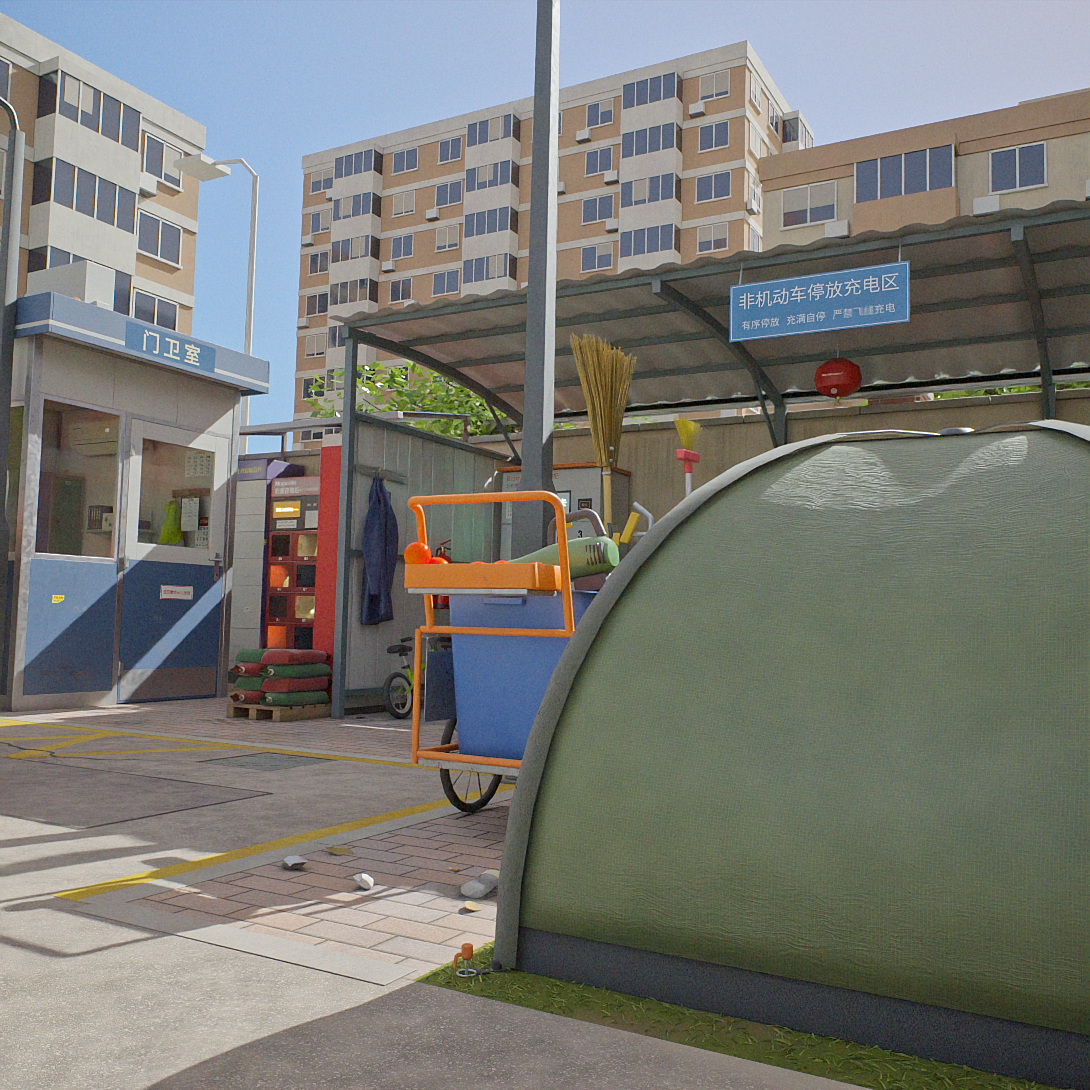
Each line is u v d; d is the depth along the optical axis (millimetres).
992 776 1634
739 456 7909
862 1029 1626
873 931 1614
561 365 7700
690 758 1852
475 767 3073
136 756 4658
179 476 8453
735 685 1911
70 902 2311
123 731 5585
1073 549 1788
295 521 9443
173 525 8315
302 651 6497
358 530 6831
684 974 1773
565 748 1961
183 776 4123
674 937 1778
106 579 7137
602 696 1976
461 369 7986
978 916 1541
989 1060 1535
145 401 7445
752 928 1710
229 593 8118
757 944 1705
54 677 6779
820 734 1807
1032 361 6762
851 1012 1635
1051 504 1885
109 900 2324
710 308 6352
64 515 8842
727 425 7975
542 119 4365
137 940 2056
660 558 2097
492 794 3592
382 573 6821
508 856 1943
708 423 8011
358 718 6629
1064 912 1487
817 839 1682
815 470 2220
